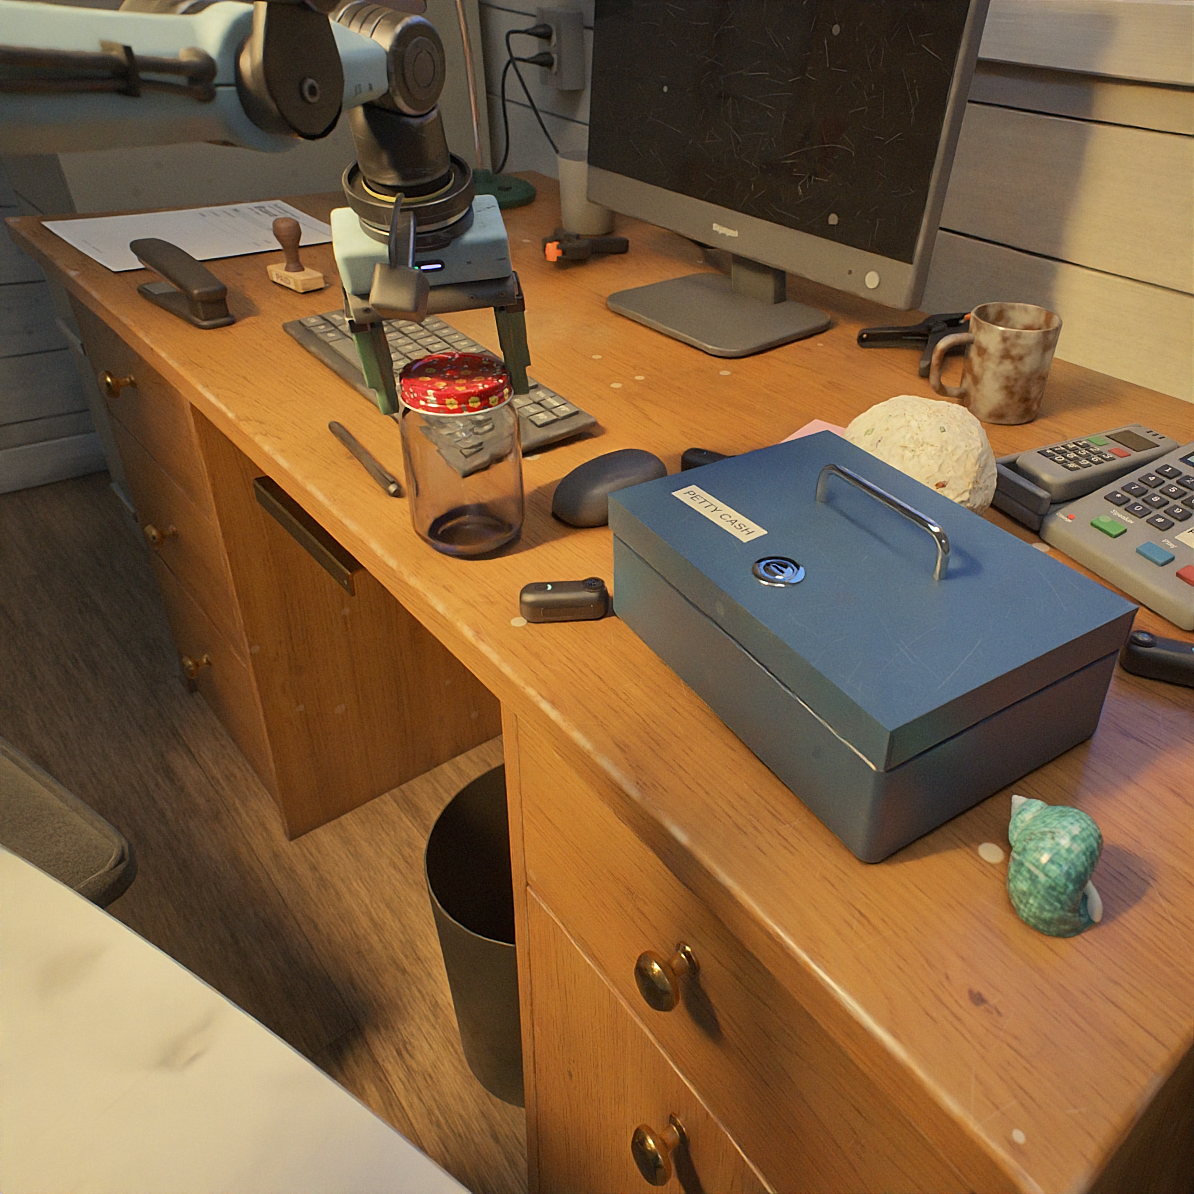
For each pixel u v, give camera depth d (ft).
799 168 3.382
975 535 1.969
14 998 1.736
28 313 6.946
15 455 7.205
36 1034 1.687
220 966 4.235
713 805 1.733
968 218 3.925
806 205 3.395
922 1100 1.372
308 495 2.622
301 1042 3.976
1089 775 1.842
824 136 3.282
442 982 4.181
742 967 1.849
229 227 4.467
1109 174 3.475
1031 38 3.476
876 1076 1.438
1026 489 2.533
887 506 1.889
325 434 2.856
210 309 3.463
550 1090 2.896
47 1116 1.594
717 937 1.887
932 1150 1.566
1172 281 3.423
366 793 4.932
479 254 1.976
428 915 4.440
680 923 1.986
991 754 1.707
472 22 5.855
